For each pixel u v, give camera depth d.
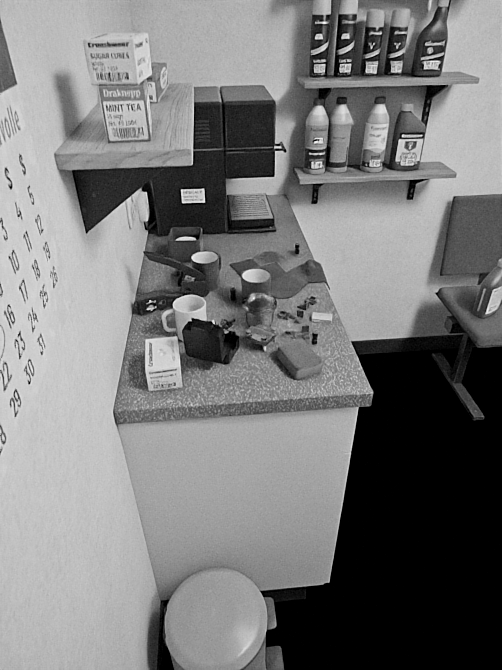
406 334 2.540
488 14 1.723
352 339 2.526
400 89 1.842
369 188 2.058
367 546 1.690
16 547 0.500
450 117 1.918
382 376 2.427
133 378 1.057
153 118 0.880
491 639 1.445
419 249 2.252
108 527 0.886
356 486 1.894
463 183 2.083
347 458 1.146
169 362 1.008
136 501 1.166
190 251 1.479
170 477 1.125
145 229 1.568
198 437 1.056
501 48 1.791
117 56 0.683
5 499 0.482
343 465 1.160
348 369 1.074
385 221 2.154
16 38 0.586
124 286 1.191
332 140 1.828
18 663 0.488
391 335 2.534
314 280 1.394
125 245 1.239
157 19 1.644
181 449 1.073
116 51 0.679
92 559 0.772
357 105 1.861
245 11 1.653
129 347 1.149
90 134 0.786
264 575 1.420
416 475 1.933
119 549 0.963
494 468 1.957
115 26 1.292
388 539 1.710
